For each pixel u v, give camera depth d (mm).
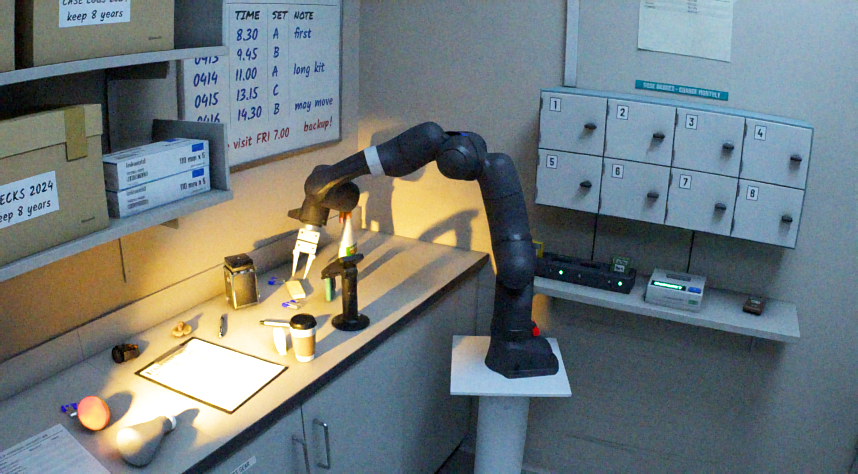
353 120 2274
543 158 1784
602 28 1790
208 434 1117
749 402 1867
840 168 1543
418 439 2002
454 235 2242
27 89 1085
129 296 1467
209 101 1602
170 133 1423
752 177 1506
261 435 1216
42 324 1216
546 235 2074
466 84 2059
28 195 903
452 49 2046
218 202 1340
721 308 1683
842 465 1732
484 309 2268
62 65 899
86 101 1244
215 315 1632
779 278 1724
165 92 1466
